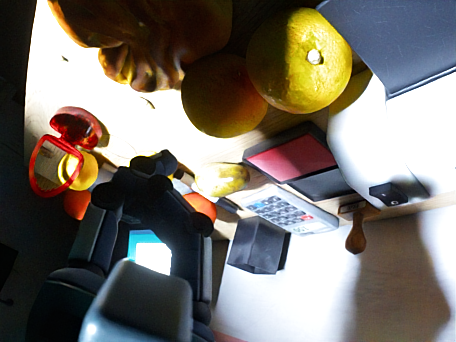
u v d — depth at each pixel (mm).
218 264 765
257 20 222
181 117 364
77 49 300
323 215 471
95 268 122
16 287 1568
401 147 190
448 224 356
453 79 155
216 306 682
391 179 207
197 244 137
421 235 385
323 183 401
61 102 407
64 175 487
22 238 1679
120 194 149
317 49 165
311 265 530
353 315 409
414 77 176
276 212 494
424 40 151
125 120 404
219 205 530
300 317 485
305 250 561
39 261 1707
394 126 188
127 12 194
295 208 460
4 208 1652
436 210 382
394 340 335
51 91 387
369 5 146
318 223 484
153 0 180
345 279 456
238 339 568
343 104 229
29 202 1765
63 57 317
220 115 229
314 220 480
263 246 549
